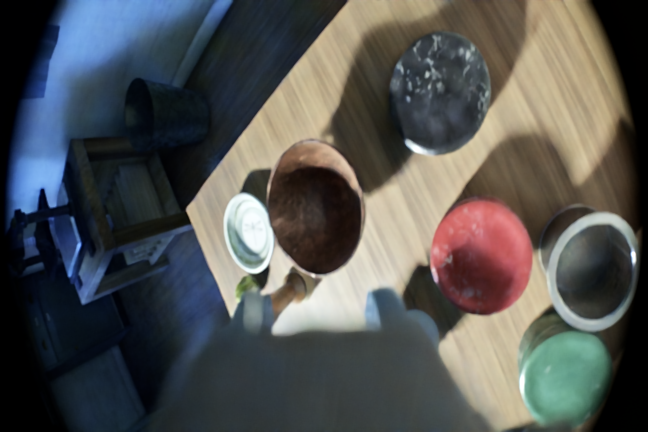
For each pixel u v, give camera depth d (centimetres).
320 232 33.6
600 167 21.9
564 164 23.4
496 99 25.4
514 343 27.8
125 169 164.2
